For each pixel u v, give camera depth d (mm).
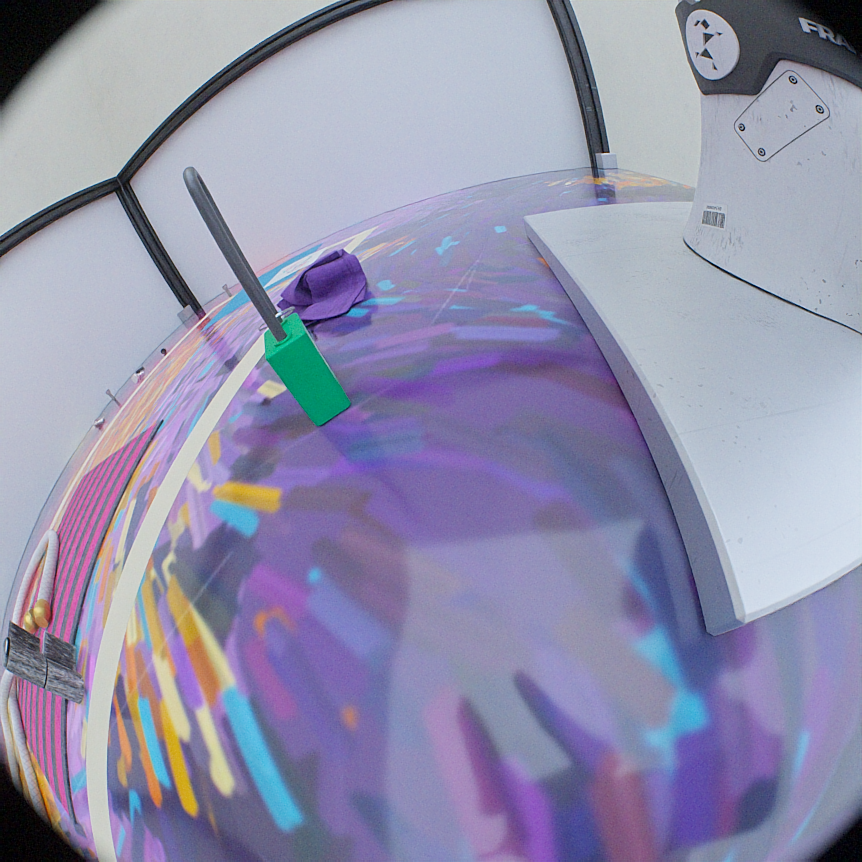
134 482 176
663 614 56
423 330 168
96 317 492
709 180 93
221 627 82
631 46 334
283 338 113
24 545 254
